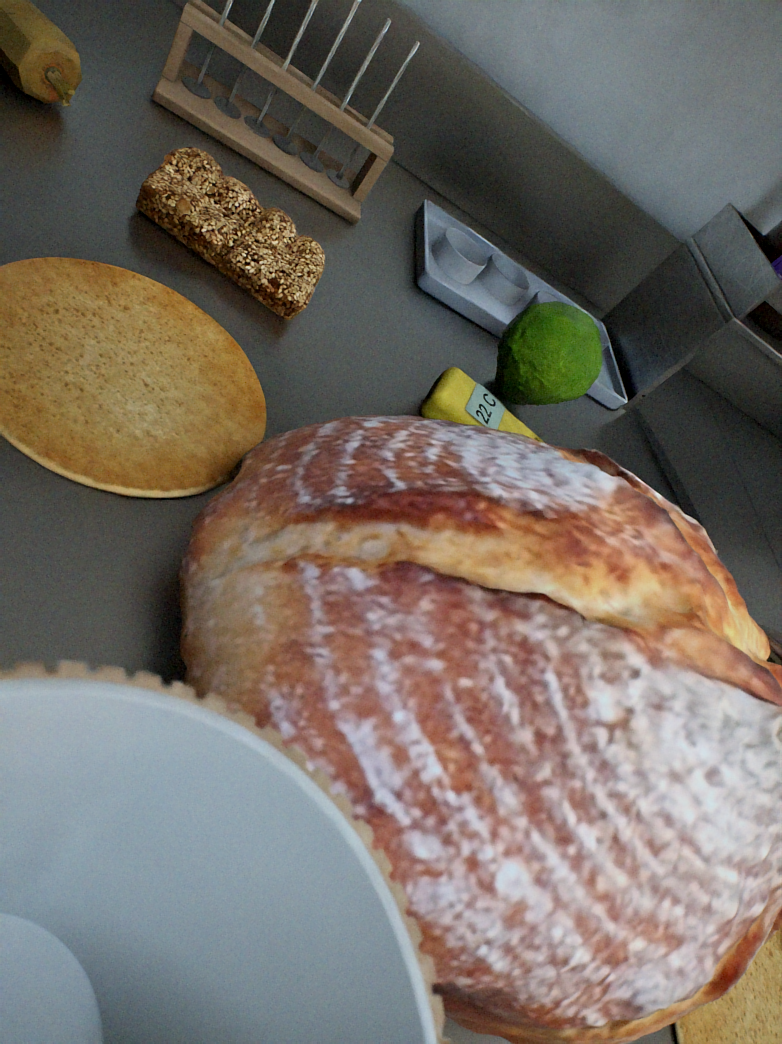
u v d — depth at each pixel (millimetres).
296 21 472
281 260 339
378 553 179
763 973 282
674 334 520
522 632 162
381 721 157
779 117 528
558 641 161
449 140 531
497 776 153
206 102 401
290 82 391
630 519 198
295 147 434
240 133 404
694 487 541
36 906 147
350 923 97
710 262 519
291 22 473
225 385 286
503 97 506
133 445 242
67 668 86
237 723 95
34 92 312
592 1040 169
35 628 192
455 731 155
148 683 90
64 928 150
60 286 263
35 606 195
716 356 686
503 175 551
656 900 159
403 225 488
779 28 483
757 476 650
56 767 100
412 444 208
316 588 175
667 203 583
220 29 371
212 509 208
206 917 120
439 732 155
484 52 499
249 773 97
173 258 317
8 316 241
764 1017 269
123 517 227
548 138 528
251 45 385
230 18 472
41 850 125
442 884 148
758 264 475
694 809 162
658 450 528
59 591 202
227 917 116
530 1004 157
